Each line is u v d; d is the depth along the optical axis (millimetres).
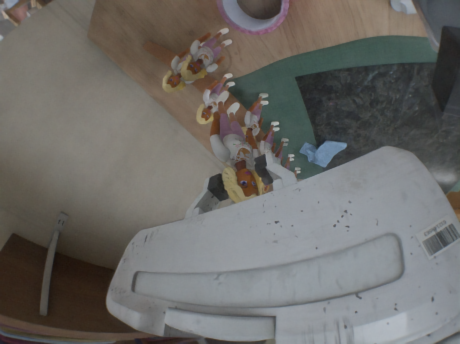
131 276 94
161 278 83
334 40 177
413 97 165
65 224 351
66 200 356
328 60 210
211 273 70
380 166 53
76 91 353
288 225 64
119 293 81
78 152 380
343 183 60
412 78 145
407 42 114
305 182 74
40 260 234
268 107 368
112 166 460
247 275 60
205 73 215
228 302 55
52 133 319
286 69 262
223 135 158
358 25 140
